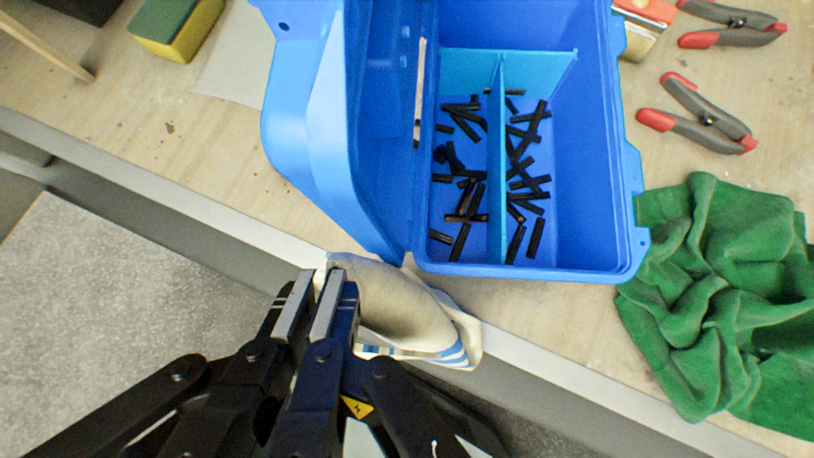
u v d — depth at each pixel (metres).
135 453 0.088
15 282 1.003
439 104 0.473
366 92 0.203
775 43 0.506
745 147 0.439
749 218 0.390
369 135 0.238
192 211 0.435
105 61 0.495
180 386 0.085
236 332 0.970
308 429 0.072
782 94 0.483
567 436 0.518
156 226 0.595
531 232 0.423
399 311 0.205
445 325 0.287
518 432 0.907
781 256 0.370
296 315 0.109
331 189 0.090
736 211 0.405
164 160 0.454
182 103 0.477
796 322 0.362
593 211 0.334
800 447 0.368
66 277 1.008
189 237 0.590
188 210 0.435
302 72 0.094
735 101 0.480
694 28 0.512
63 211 1.060
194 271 1.016
